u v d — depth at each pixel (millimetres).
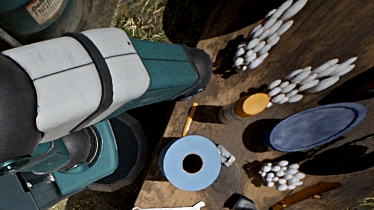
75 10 1487
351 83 727
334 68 663
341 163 685
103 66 185
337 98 734
